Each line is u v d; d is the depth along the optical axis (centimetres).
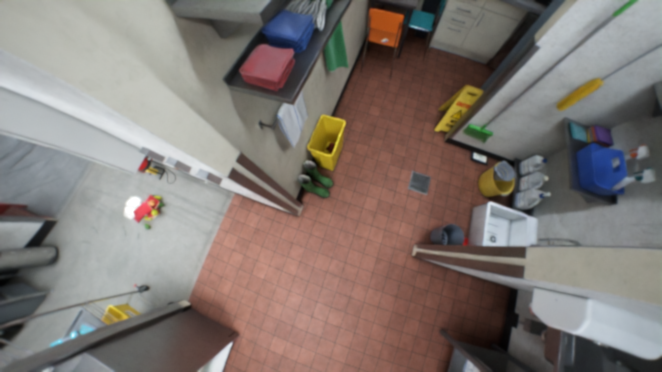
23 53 21.8
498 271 75.9
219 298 177.8
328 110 207.0
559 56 97.7
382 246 191.3
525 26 190.2
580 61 94.8
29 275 181.4
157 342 117.3
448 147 221.7
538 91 123.6
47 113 65.5
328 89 184.0
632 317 53.9
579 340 99.0
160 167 217.0
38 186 214.1
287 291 180.1
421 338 166.9
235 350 164.5
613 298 40.8
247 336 168.3
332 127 194.7
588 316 54.8
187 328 145.5
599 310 54.8
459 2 199.8
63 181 215.7
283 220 199.4
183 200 206.4
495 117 156.9
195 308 174.7
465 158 217.6
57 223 199.0
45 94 41.8
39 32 22.3
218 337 152.1
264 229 196.9
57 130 69.2
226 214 201.6
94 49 26.9
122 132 61.6
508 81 127.5
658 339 52.2
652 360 79.2
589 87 101.1
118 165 97.6
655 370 78.2
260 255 189.6
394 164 215.9
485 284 179.0
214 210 202.9
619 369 85.9
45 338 163.5
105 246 191.1
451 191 206.5
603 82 98.6
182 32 45.6
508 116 155.6
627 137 110.2
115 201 206.7
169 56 45.0
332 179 211.6
